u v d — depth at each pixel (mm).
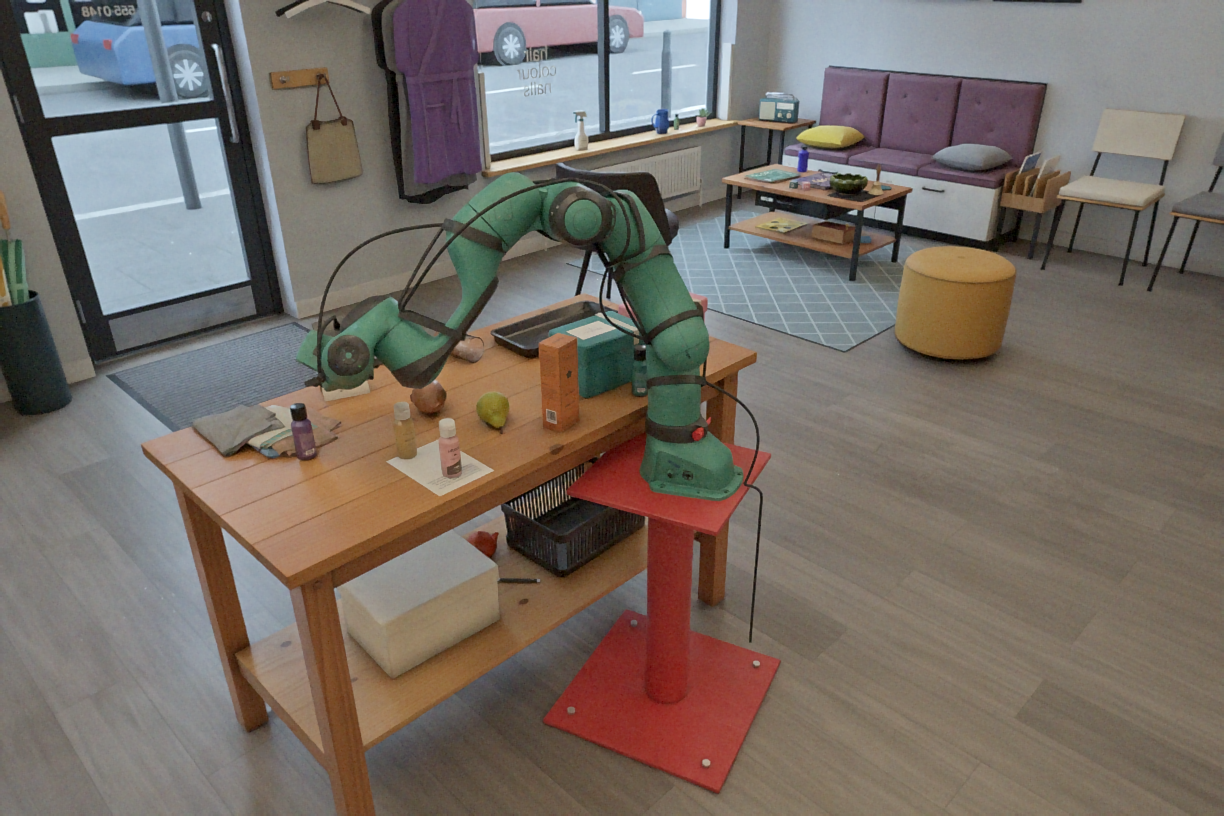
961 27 5517
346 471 1699
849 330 4312
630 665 2290
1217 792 1958
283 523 1546
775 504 2972
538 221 1598
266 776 2009
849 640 2385
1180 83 4822
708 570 2465
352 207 4544
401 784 1985
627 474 1919
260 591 2589
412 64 4213
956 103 5617
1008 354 4056
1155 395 3674
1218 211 4440
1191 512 2916
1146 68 4908
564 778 1995
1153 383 3774
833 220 6089
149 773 2021
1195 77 4768
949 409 3577
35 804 1953
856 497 3007
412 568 2030
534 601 2168
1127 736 2094
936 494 3020
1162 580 2606
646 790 1965
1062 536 2801
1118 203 4741
